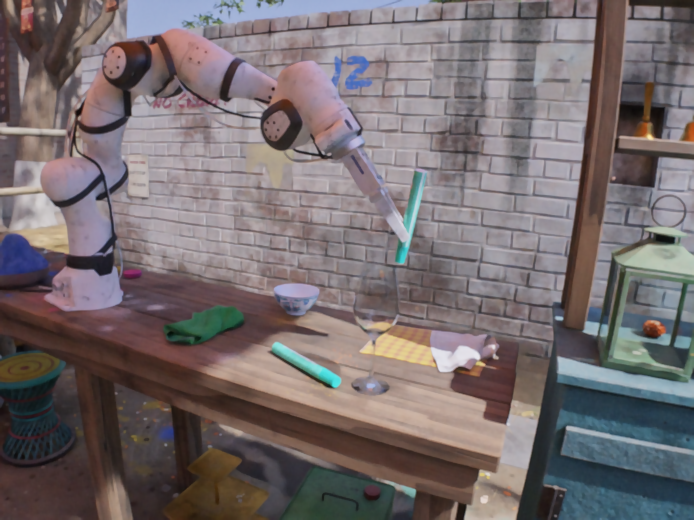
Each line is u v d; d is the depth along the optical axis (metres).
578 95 1.896
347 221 2.467
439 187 2.231
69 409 1.933
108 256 1.130
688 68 1.692
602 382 0.618
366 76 2.274
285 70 0.809
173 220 2.987
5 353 2.002
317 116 0.814
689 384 0.602
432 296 2.344
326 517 1.028
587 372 0.640
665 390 0.586
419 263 2.340
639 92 1.790
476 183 2.152
